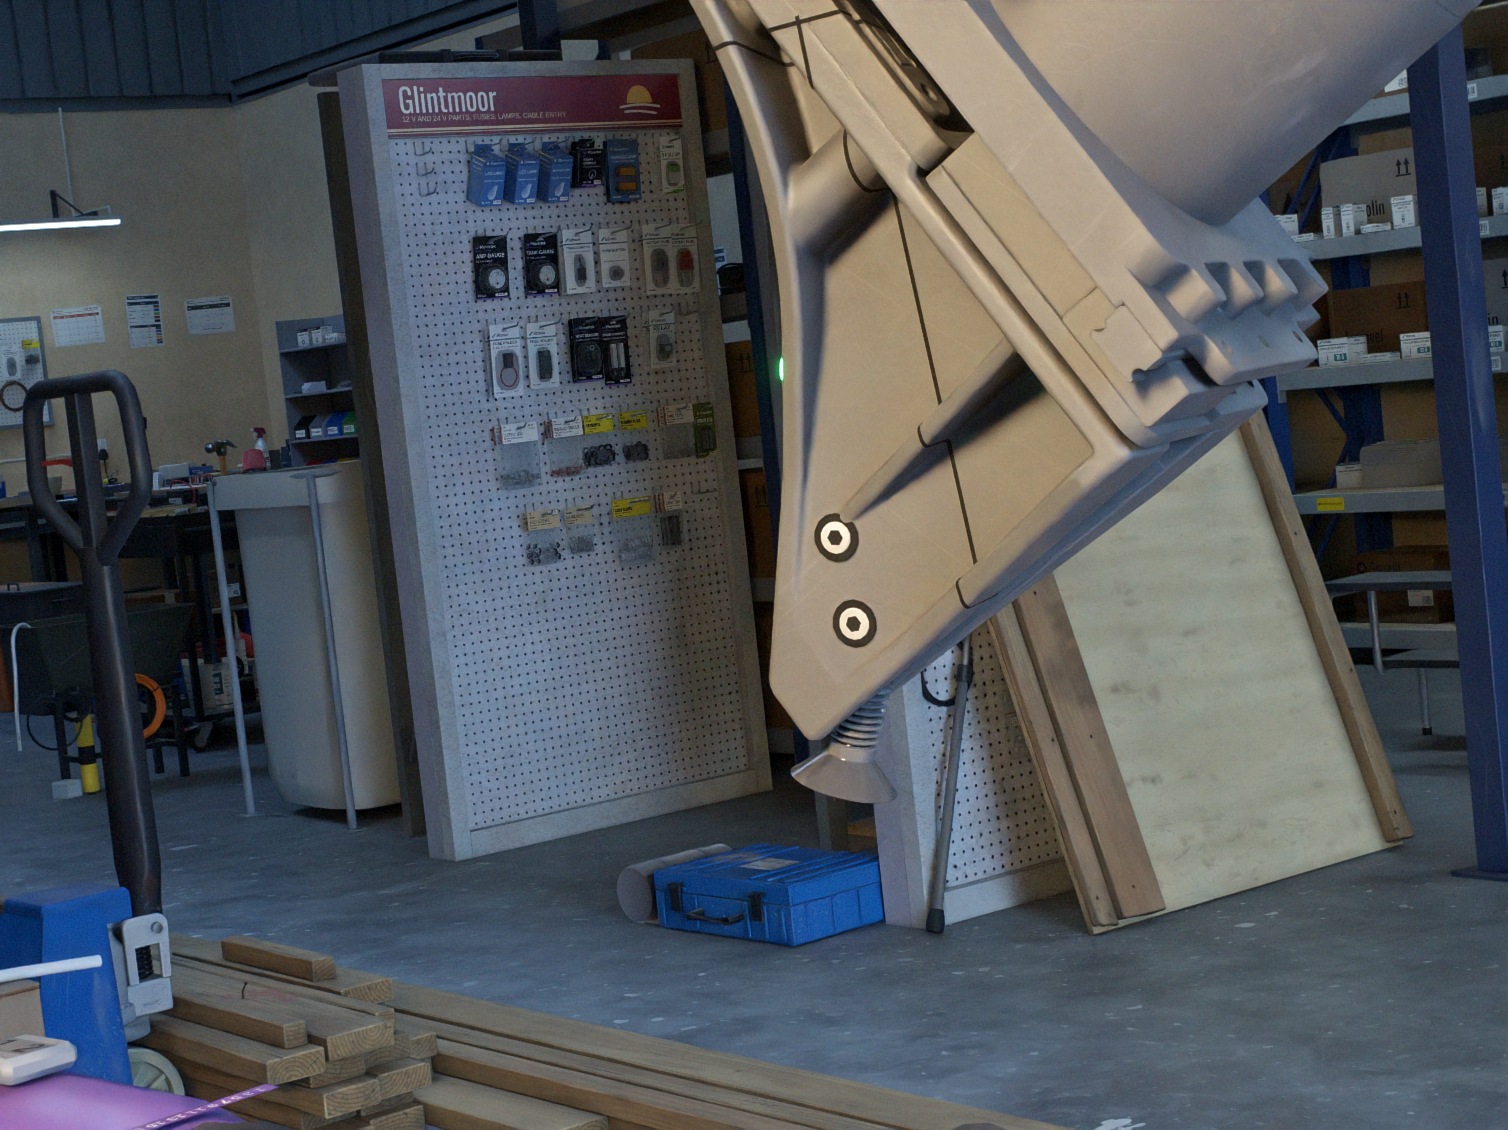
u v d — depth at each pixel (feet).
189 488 35.626
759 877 17.358
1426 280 16.722
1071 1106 12.821
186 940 18.200
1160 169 1.239
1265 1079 12.922
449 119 21.722
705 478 23.328
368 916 19.700
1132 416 1.221
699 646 23.276
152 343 49.161
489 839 21.859
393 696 23.088
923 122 1.252
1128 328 1.197
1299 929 16.015
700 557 23.291
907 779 17.086
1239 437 18.641
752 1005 15.592
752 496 24.660
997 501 1.323
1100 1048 13.813
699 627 23.278
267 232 49.710
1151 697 17.351
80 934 13.369
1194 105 1.220
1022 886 17.616
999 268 1.240
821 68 1.271
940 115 1.282
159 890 13.882
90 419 13.705
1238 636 17.979
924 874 17.103
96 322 48.506
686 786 23.061
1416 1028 13.541
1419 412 29.044
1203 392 1.236
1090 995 14.955
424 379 21.634
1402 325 27.710
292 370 47.791
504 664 22.073
